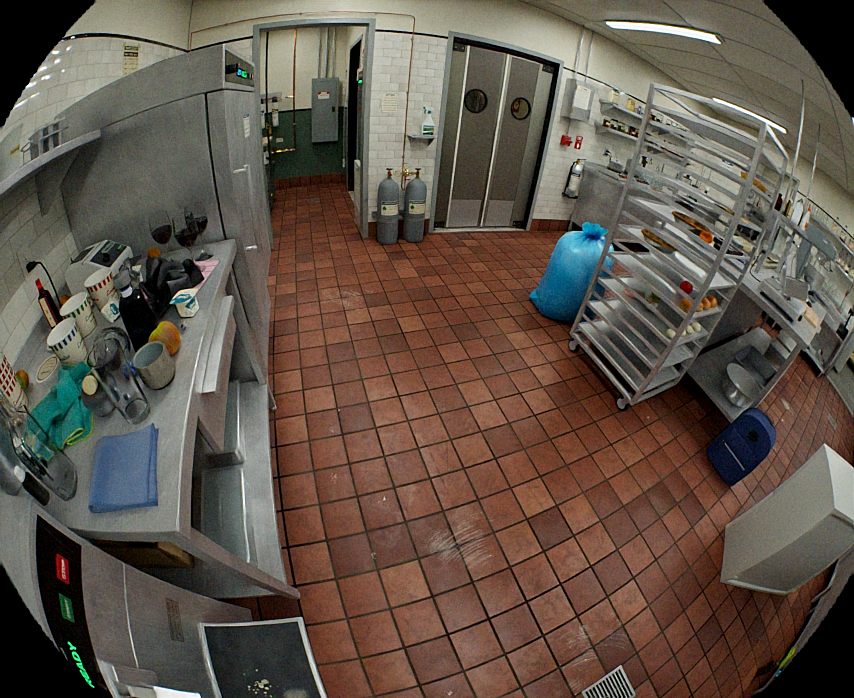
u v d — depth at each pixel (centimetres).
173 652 30.7
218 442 61.5
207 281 78.5
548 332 223.4
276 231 316.2
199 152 77.2
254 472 109.5
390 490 131.7
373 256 283.3
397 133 253.6
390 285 249.4
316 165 437.4
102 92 44.2
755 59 79.5
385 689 70.4
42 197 44.6
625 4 120.2
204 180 84.0
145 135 64.1
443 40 203.0
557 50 226.4
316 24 166.8
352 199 403.9
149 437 41.3
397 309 227.0
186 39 125.7
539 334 220.7
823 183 170.2
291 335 197.9
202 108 68.3
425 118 251.0
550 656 80.4
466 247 313.6
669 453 151.4
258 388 139.7
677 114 96.6
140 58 79.1
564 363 200.8
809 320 116.0
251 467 110.8
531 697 67.6
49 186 44.6
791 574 61.5
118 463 36.5
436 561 110.3
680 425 166.8
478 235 340.4
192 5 105.9
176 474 39.2
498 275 277.1
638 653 74.7
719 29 77.8
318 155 428.1
